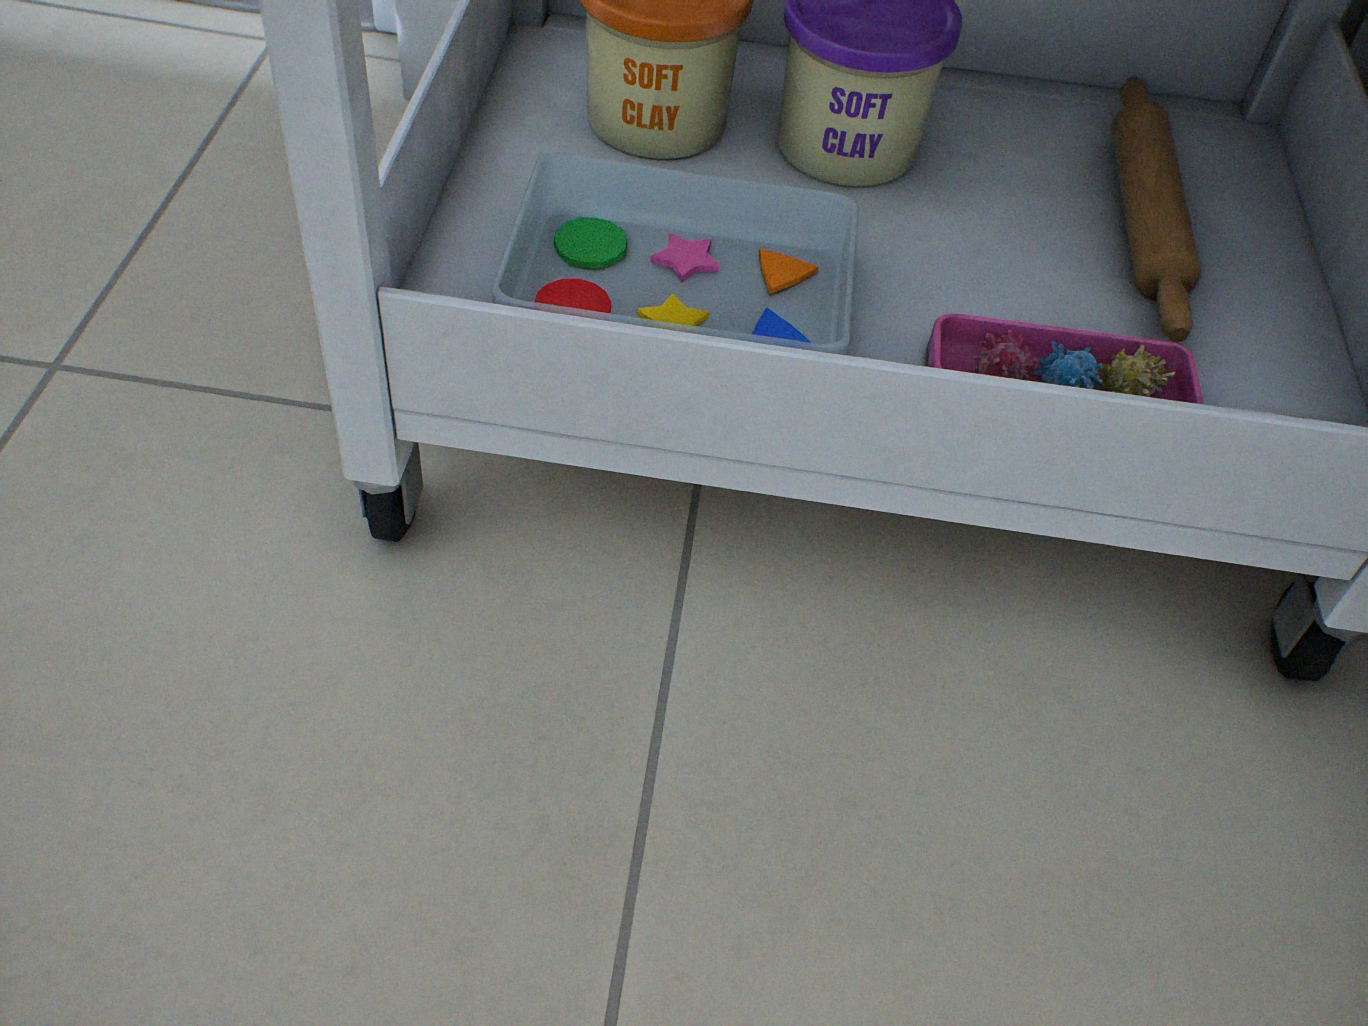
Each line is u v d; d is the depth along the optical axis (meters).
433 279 0.584
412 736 0.542
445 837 0.513
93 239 0.737
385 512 0.581
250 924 0.485
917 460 0.510
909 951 0.498
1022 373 0.545
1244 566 0.642
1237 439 0.482
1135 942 0.508
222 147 0.805
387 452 0.542
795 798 0.536
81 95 0.828
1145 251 0.603
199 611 0.576
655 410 0.508
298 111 0.427
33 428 0.640
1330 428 0.474
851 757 0.552
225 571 0.591
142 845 0.503
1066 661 0.595
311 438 0.650
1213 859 0.535
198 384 0.669
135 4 0.904
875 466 0.515
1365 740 0.580
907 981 0.490
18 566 0.585
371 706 0.550
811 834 0.526
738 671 0.576
